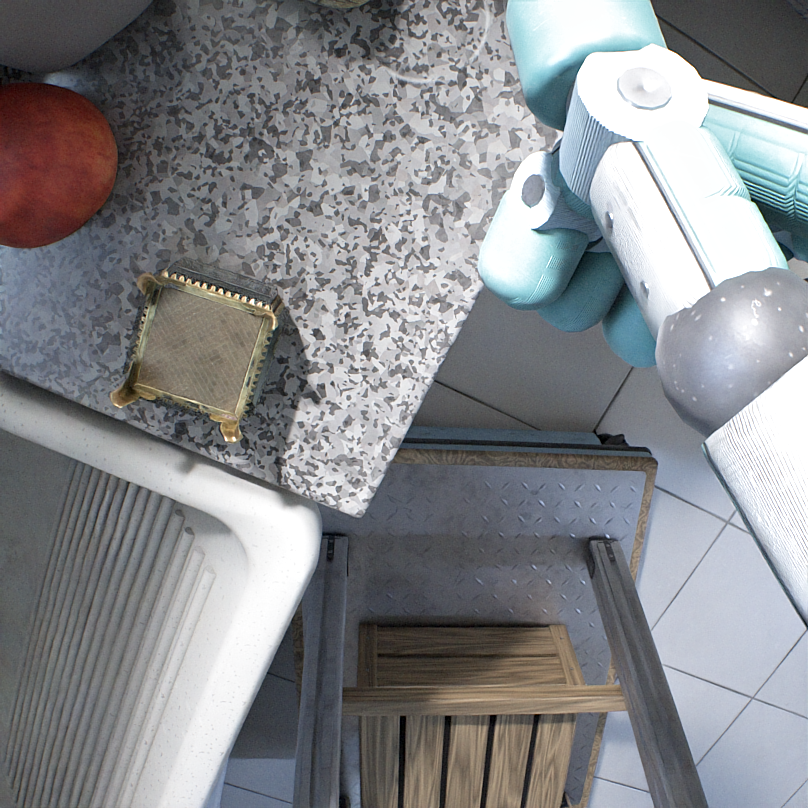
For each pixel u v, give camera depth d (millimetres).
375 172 321
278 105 302
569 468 1185
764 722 1745
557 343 1265
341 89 302
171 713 476
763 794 1871
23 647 697
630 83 89
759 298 83
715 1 1030
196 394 320
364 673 1159
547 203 132
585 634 1336
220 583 438
